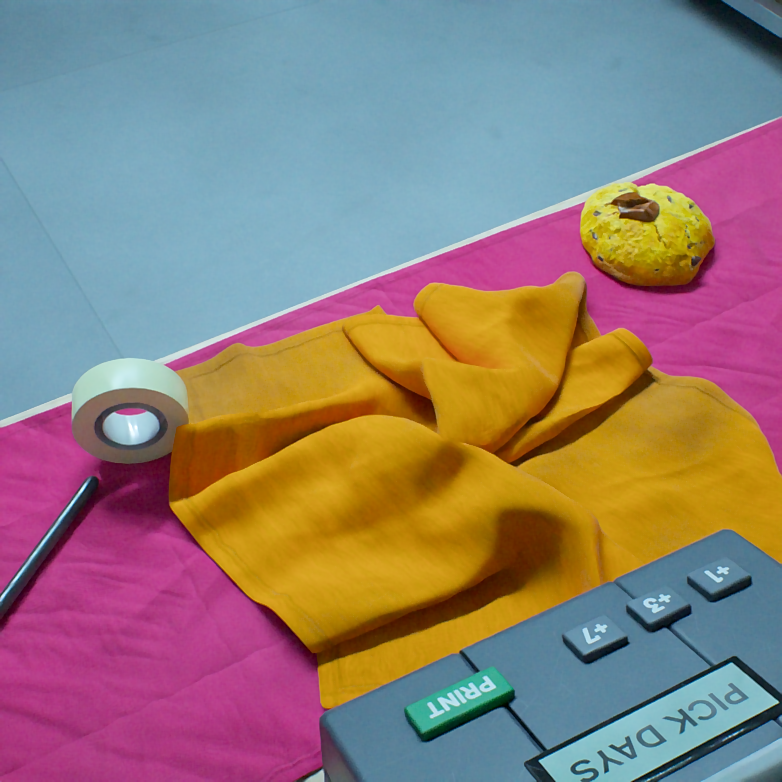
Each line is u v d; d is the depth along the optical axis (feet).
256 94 7.832
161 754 1.483
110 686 1.548
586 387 1.907
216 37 8.341
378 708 1.186
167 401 1.721
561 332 1.932
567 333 1.931
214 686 1.550
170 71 8.019
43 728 1.505
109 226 6.837
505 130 7.572
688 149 7.448
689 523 1.740
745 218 2.261
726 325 2.048
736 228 2.239
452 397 1.761
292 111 7.696
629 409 1.900
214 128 7.549
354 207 6.990
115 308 6.346
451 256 2.171
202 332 6.223
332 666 1.568
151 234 6.790
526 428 1.810
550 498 1.642
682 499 1.761
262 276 6.544
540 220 2.249
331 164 7.290
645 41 8.372
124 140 7.444
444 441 1.692
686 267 2.097
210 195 7.055
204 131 7.524
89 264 6.598
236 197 7.044
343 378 1.933
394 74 8.026
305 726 1.511
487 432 1.766
